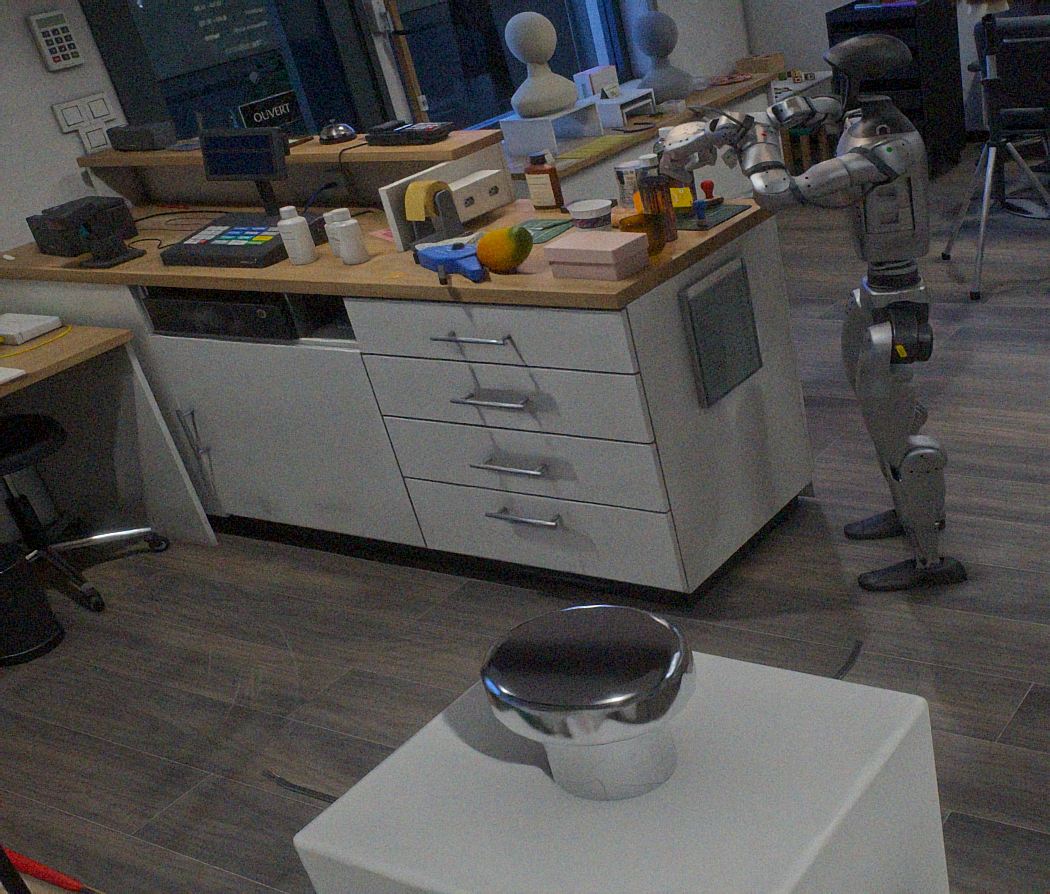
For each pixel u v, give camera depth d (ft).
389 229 10.345
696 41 20.268
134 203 12.606
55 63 11.941
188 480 11.336
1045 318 13.580
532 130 15.903
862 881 1.473
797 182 7.745
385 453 10.041
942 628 8.898
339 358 9.699
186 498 11.437
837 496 10.794
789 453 10.233
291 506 11.032
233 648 10.041
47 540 11.353
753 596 9.612
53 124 12.095
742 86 18.202
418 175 9.678
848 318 9.182
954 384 12.440
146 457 11.391
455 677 9.237
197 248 10.240
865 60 7.797
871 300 8.583
